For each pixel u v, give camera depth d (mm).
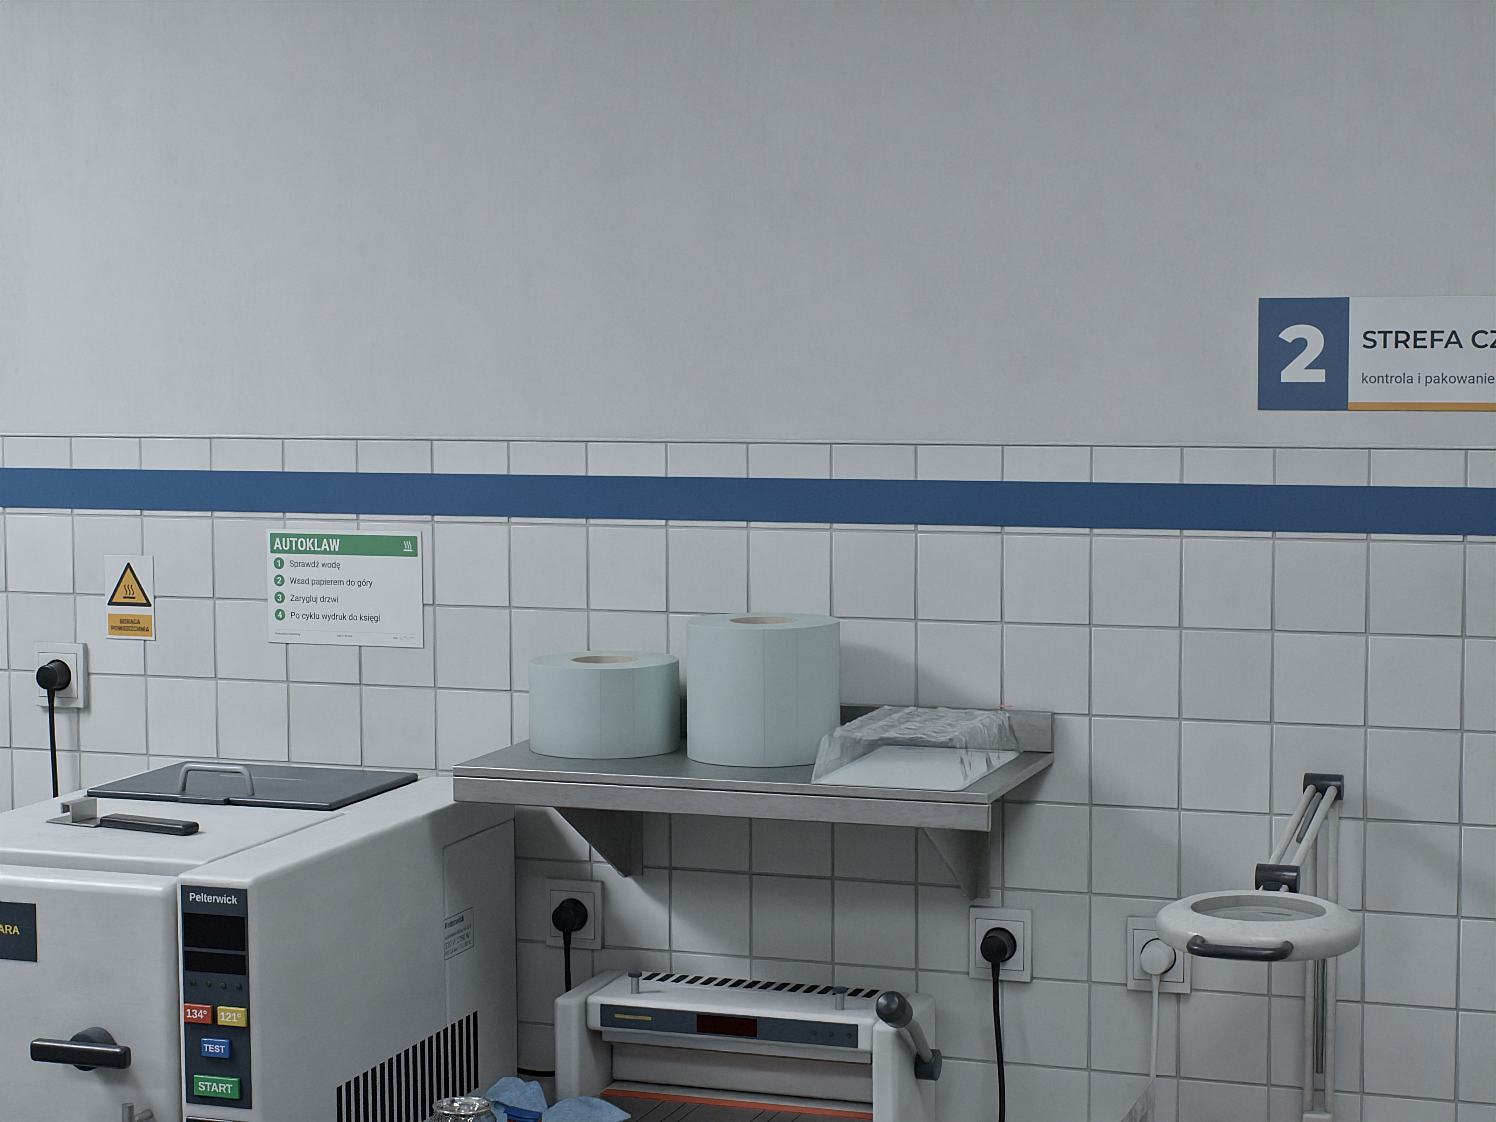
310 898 2829
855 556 3162
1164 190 3019
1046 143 3058
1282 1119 3052
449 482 3323
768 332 3184
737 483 3201
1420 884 2981
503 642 3318
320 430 3386
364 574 3371
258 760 3445
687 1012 3068
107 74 3444
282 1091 2784
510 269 3284
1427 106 2920
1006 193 3078
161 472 3454
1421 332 2939
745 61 3166
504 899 3278
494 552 3313
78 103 3461
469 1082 3196
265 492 3407
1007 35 3063
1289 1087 3048
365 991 2948
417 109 3307
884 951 3190
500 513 3304
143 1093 2784
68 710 3529
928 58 3095
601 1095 3128
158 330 3449
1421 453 2943
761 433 3196
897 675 3157
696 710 3042
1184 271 3019
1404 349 2947
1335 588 2985
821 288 3158
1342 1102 3028
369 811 3092
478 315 3303
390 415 3352
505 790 3012
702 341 3211
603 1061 3169
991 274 3091
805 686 3010
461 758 3350
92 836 2952
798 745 3011
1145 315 3037
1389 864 2990
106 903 2780
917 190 3111
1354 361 2965
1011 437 3099
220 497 3429
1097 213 3046
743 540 3206
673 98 3199
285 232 3379
